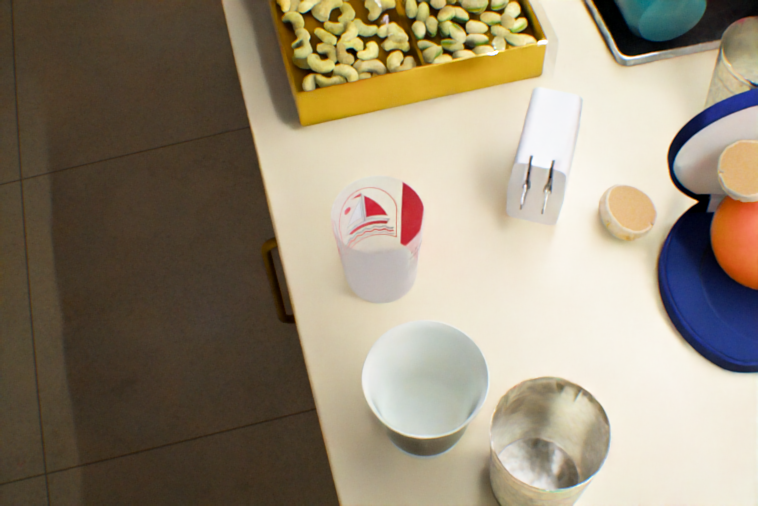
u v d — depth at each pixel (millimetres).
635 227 737
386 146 808
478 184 787
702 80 840
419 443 627
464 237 763
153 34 2061
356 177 792
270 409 1632
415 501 658
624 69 846
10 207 1844
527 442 676
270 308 1728
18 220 1829
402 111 826
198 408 1634
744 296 722
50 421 1624
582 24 874
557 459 670
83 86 1992
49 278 1764
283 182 791
